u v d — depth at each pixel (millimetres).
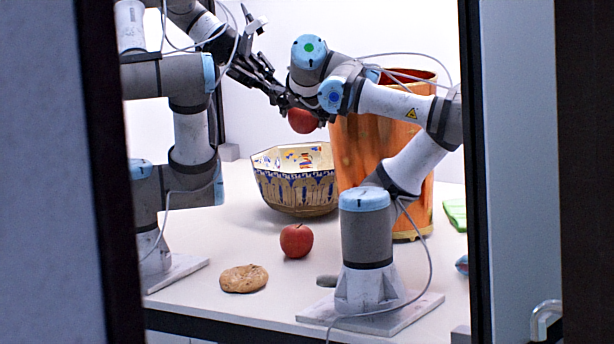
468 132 2863
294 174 3656
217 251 3581
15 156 947
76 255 996
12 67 939
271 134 4164
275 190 3699
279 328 3184
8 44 934
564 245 1895
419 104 3082
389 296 3150
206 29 3484
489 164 2860
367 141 3485
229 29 3487
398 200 3189
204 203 3431
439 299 3206
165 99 4098
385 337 3076
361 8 3937
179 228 3742
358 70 3141
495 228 2899
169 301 3319
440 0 3822
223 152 4207
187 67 3283
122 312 1030
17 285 958
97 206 1010
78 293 1001
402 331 3097
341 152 3524
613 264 1855
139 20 3373
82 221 998
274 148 3861
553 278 3104
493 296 2918
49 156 970
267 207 3843
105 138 1002
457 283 3311
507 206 2928
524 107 2946
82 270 1002
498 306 2936
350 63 3186
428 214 3556
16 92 943
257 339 3232
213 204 3440
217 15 4160
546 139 3027
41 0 952
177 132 3363
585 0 1807
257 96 4157
